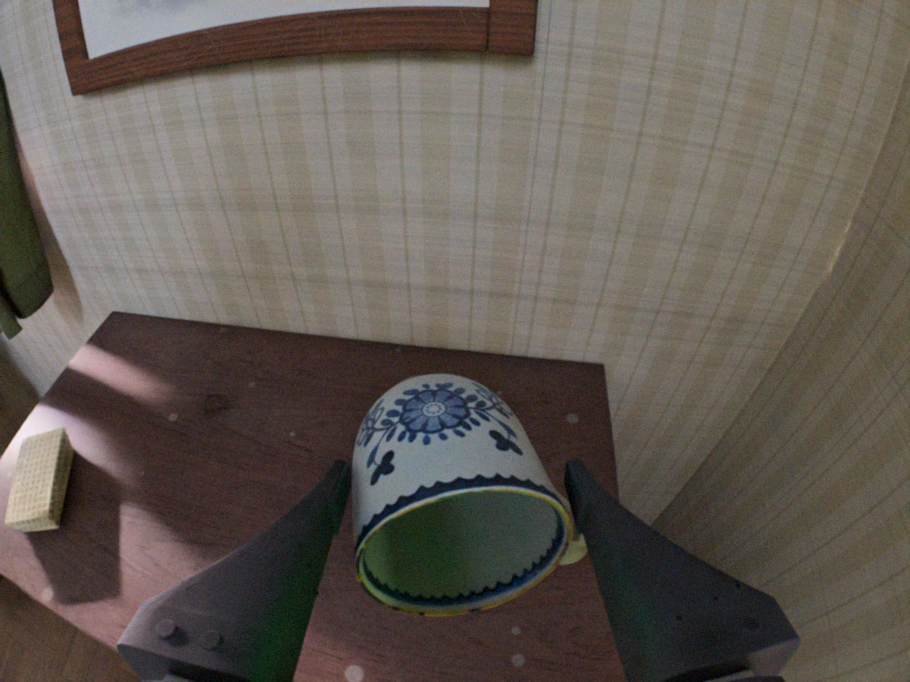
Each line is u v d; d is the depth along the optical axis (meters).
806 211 0.344
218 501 0.361
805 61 0.257
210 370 0.480
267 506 0.363
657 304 0.443
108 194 0.423
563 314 0.468
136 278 0.510
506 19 0.268
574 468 0.129
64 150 0.384
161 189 0.415
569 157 0.354
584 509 0.114
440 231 0.419
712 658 0.059
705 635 0.063
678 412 0.553
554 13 0.278
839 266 0.357
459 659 0.277
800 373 0.414
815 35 0.241
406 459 0.118
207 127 0.364
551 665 0.272
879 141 0.279
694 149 0.330
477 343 0.512
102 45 0.293
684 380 0.512
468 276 0.451
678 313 0.447
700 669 0.058
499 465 0.114
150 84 0.334
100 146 0.380
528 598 0.313
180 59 0.299
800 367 0.416
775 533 0.406
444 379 0.151
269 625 0.070
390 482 0.114
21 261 0.401
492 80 0.319
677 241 0.391
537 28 0.287
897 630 0.191
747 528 0.466
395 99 0.338
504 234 0.413
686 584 0.078
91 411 0.421
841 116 0.277
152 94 0.341
